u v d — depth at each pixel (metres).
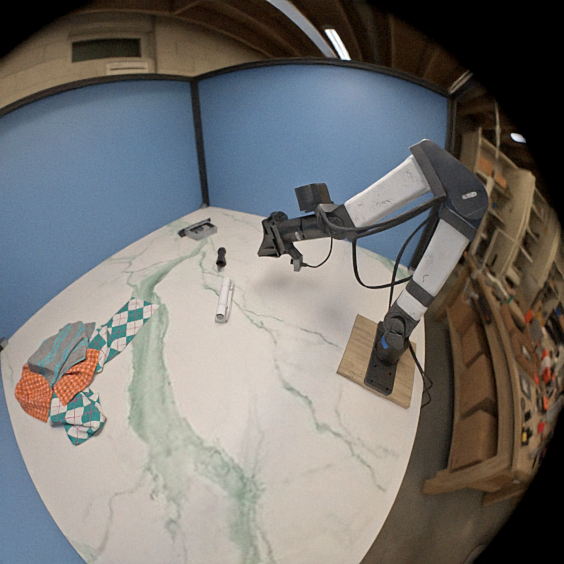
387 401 0.335
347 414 0.334
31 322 0.559
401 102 0.259
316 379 0.392
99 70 0.517
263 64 0.391
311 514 0.221
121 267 0.729
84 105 0.350
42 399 0.351
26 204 0.404
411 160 0.160
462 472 0.359
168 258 0.738
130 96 0.452
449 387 0.976
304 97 0.459
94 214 0.651
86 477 0.261
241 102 0.594
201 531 0.215
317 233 0.397
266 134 0.663
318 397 0.366
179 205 0.981
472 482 0.251
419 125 0.278
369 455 0.272
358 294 0.556
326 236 0.395
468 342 0.897
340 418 0.331
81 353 0.417
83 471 0.268
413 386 0.344
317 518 0.214
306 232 0.410
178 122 0.694
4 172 0.271
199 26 0.576
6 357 0.449
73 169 0.485
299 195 0.376
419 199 0.465
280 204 0.869
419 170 0.158
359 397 0.353
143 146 0.651
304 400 0.365
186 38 0.662
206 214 1.035
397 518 0.520
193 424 0.347
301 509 0.230
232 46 0.988
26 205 0.406
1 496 0.102
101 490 0.248
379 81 0.245
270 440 0.320
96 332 0.481
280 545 0.189
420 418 0.902
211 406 0.371
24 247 0.466
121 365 0.438
